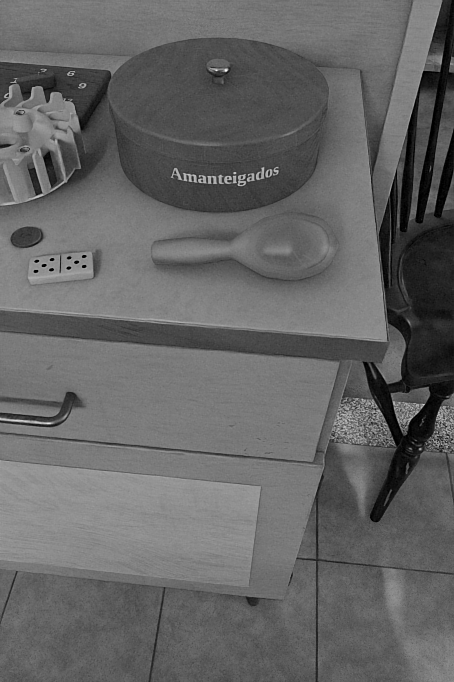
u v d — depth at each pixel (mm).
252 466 570
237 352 431
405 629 1056
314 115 449
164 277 425
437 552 1149
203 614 1070
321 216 473
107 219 468
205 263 422
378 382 1175
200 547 765
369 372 1202
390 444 1306
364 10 606
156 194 478
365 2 600
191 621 1062
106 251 443
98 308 404
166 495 644
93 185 498
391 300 986
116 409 511
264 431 515
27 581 1105
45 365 469
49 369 473
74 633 1047
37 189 494
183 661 1019
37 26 654
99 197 487
